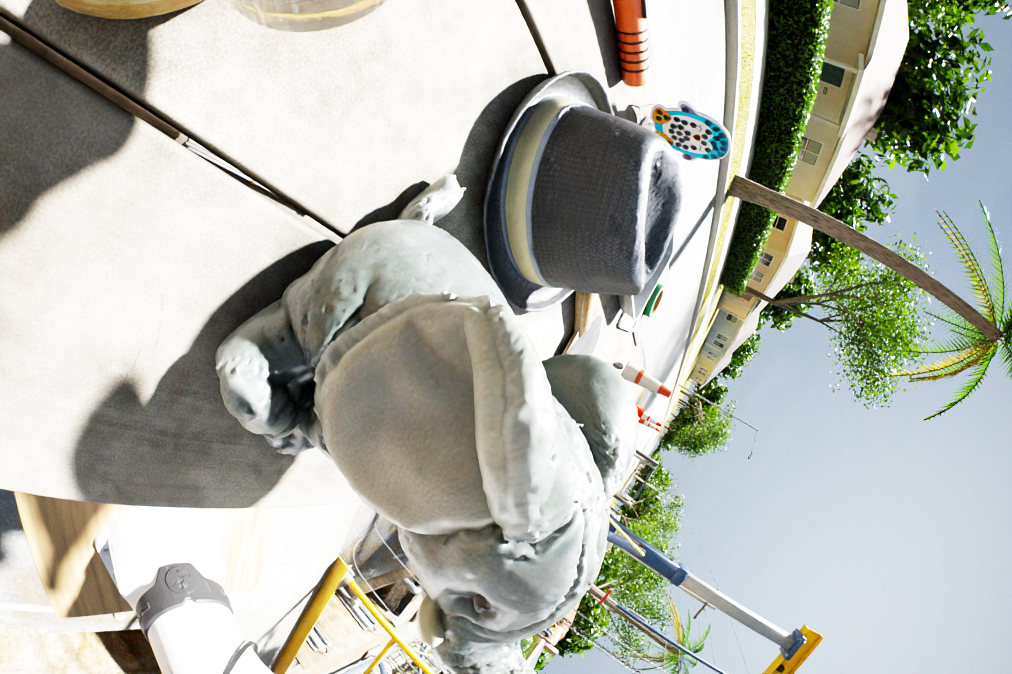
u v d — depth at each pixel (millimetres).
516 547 115
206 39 94
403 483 123
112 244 106
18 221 61
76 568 204
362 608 2973
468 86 216
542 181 271
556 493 102
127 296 121
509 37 214
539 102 269
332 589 1633
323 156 172
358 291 153
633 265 285
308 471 275
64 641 712
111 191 96
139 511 273
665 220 324
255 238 166
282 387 162
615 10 258
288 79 135
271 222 169
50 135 59
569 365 210
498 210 303
